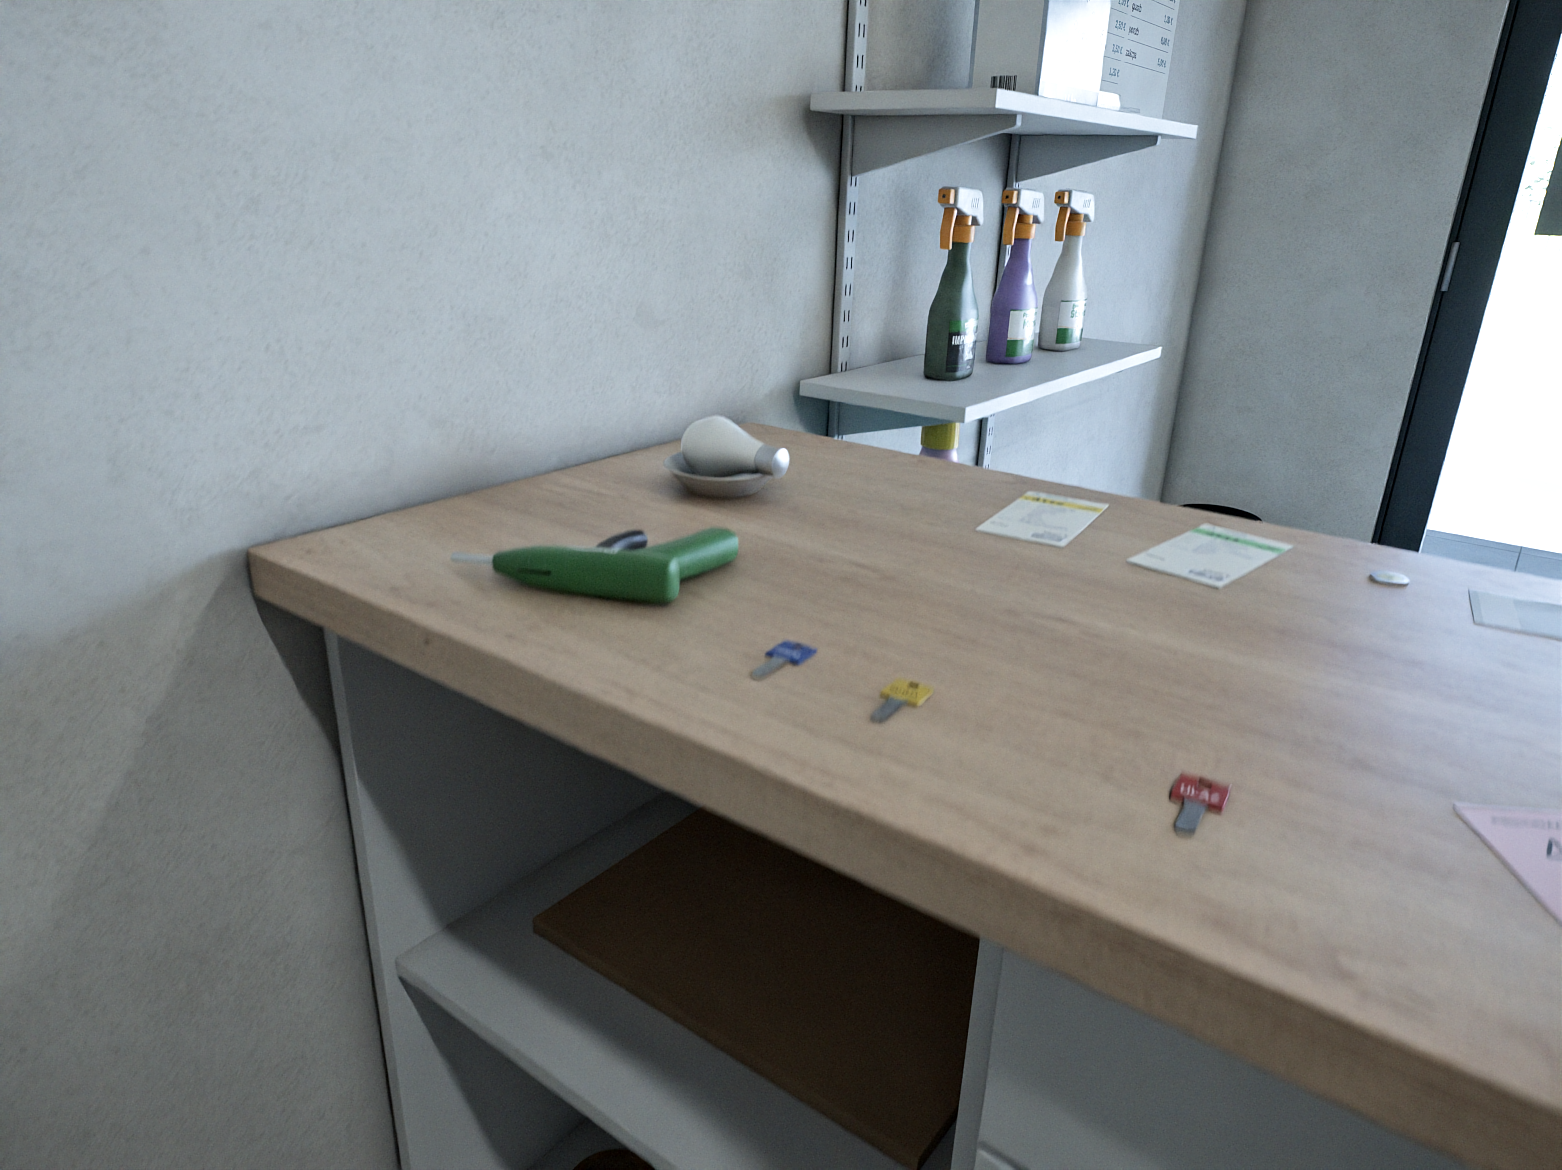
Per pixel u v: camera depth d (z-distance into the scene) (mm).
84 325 660
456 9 809
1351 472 2422
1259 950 392
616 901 1015
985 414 1186
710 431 916
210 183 699
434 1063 1034
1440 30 2099
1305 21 2231
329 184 763
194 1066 854
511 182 888
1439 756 532
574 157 934
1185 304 2470
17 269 625
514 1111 1153
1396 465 2400
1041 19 1205
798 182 1197
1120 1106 467
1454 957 391
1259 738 544
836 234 1281
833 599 707
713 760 522
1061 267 1526
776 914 1004
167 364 705
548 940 982
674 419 1127
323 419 805
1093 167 1848
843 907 1016
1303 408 2445
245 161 713
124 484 702
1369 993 372
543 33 877
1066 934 422
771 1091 830
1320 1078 373
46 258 635
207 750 796
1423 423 2347
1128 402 2315
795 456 1068
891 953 958
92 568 699
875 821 467
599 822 1148
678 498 918
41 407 653
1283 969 383
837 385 1244
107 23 631
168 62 661
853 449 1103
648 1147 782
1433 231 2199
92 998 772
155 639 744
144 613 733
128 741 746
